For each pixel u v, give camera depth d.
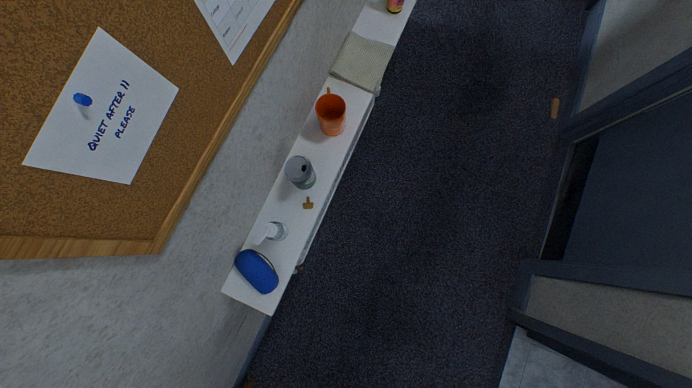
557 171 1.554
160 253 0.373
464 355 1.353
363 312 1.403
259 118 0.485
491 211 1.506
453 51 1.726
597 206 1.229
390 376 1.338
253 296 0.629
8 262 0.202
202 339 0.646
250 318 1.023
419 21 1.777
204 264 0.507
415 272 1.440
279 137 0.604
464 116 1.630
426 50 1.728
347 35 0.750
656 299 0.778
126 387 0.419
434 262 1.454
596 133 1.449
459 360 1.348
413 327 1.382
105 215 0.256
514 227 1.487
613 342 0.845
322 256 1.464
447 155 1.577
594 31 1.638
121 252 0.287
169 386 0.571
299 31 0.495
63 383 0.297
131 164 0.260
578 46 1.732
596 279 0.975
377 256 1.458
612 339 0.852
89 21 0.183
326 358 1.354
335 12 0.618
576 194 1.394
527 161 1.569
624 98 1.199
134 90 0.233
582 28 1.763
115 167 0.245
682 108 1.037
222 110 0.360
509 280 1.427
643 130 1.170
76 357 0.301
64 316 0.267
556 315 1.101
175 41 0.253
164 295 0.422
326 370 1.342
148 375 0.470
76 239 0.234
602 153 1.349
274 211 0.671
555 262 1.212
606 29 1.548
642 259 0.931
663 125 1.086
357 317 1.393
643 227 0.979
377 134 1.607
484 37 1.747
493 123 1.619
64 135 0.195
